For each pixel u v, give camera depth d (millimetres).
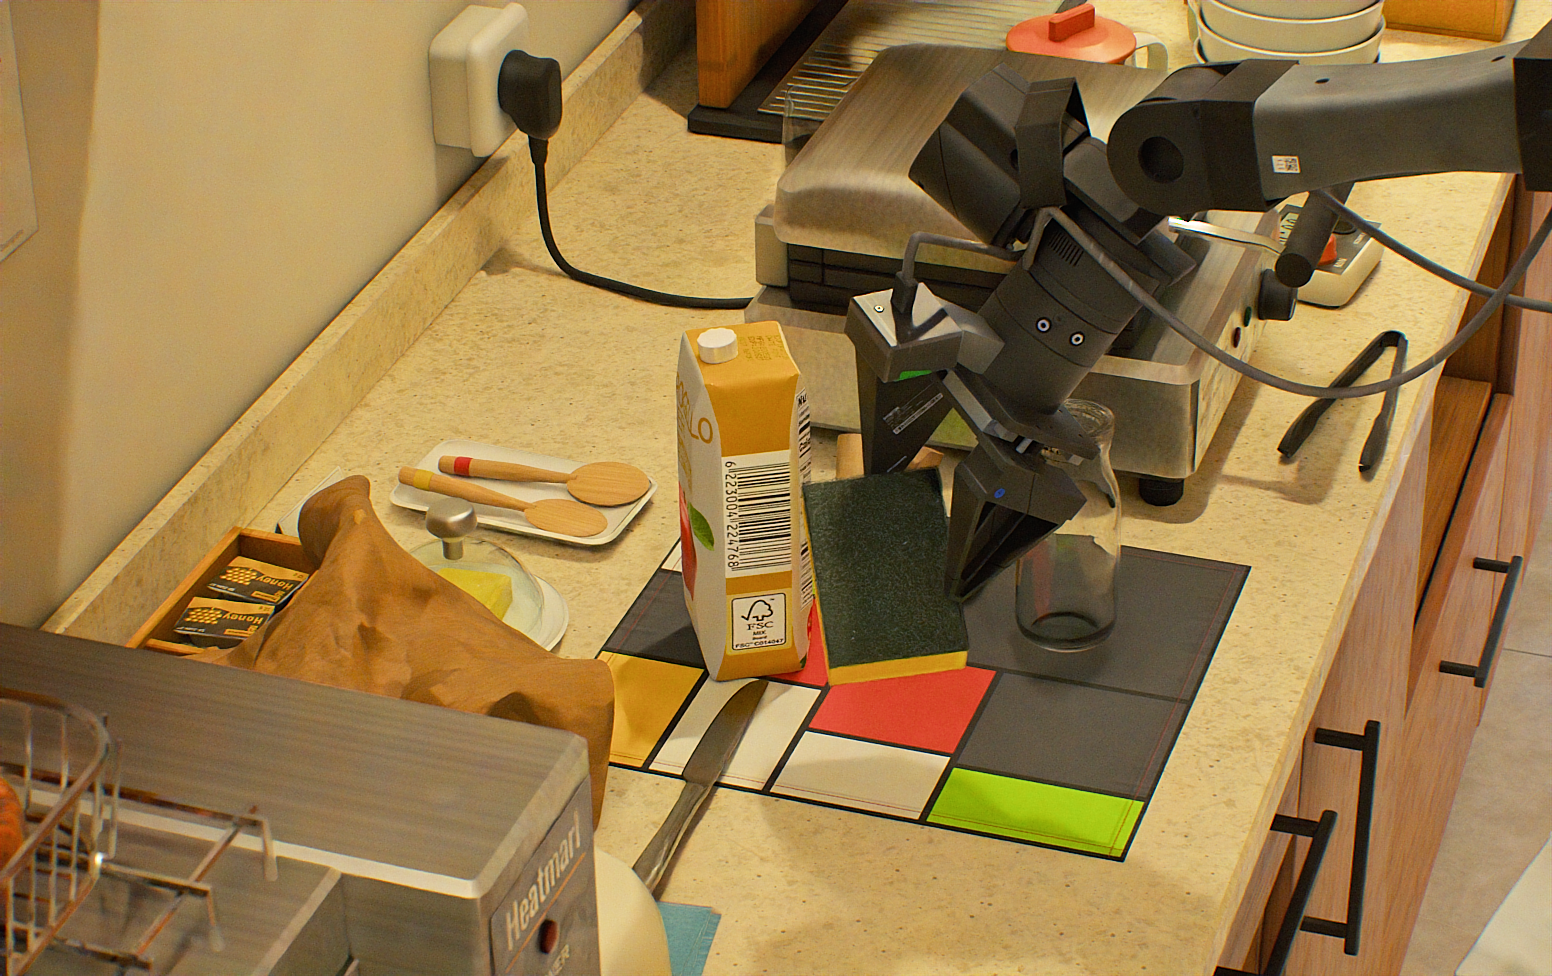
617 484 2109
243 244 2071
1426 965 3115
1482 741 3415
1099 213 1688
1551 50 1516
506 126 2325
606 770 1805
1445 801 3075
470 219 2356
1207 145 1630
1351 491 2118
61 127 1840
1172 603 2010
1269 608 2007
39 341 1855
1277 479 2132
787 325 2121
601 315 2329
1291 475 2135
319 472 2157
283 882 1160
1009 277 1732
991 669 1955
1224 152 1627
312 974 1158
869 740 1897
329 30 2136
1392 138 1577
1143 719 1910
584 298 2351
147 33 1914
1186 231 2064
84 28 1846
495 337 2305
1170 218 2067
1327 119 1591
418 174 2301
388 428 2203
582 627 2001
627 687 1945
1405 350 2251
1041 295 1712
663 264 2392
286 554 2016
